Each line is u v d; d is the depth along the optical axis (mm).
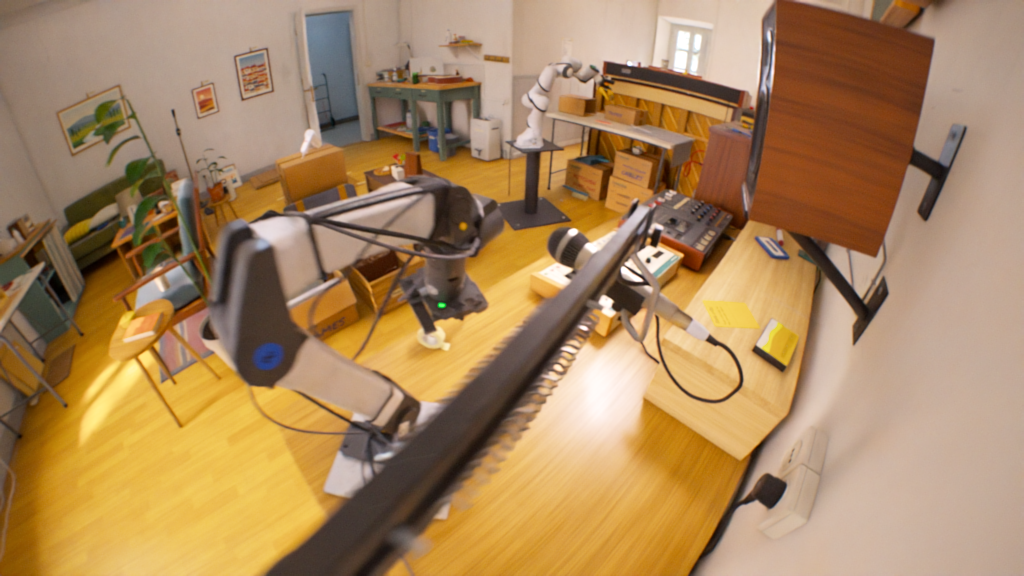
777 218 336
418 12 3895
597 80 2529
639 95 2775
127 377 1391
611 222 1229
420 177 389
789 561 216
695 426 584
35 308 1309
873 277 380
